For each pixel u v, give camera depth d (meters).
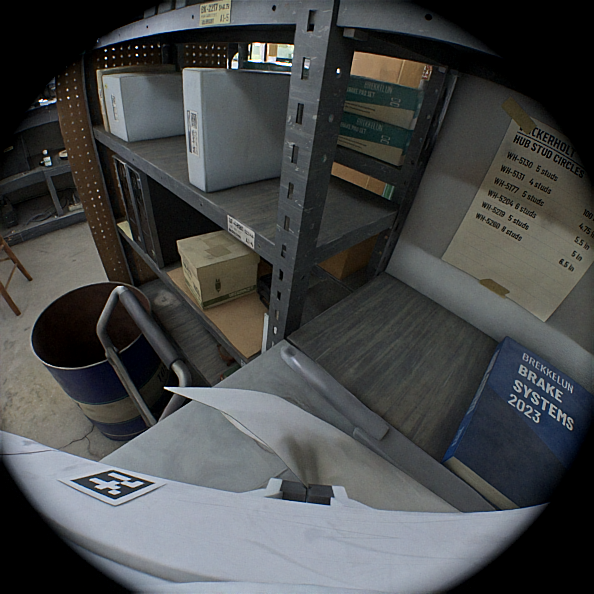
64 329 0.996
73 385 0.811
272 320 0.451
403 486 0.154
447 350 0.462
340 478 0.132
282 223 0.335
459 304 0.524
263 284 0.738
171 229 0.774
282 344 0.434
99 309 1.091
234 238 0.728
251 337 0.669
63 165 1.996
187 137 0.428
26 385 1.217
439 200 0.472
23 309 1.551
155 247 0.769
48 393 1.212
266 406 0.175
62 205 2.335
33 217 2.138
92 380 0.809
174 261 0.841
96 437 1.113
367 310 0.513
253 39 0.579
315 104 0.236
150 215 0.707
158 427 0.321
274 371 0.397
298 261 0.354
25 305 1.576
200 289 0.670
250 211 0.430
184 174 0.516
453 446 0.324
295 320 0.444
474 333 0.500
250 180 0.508
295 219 0.317
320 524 0.055
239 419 0.133
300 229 0.320
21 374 1.252
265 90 0.423
